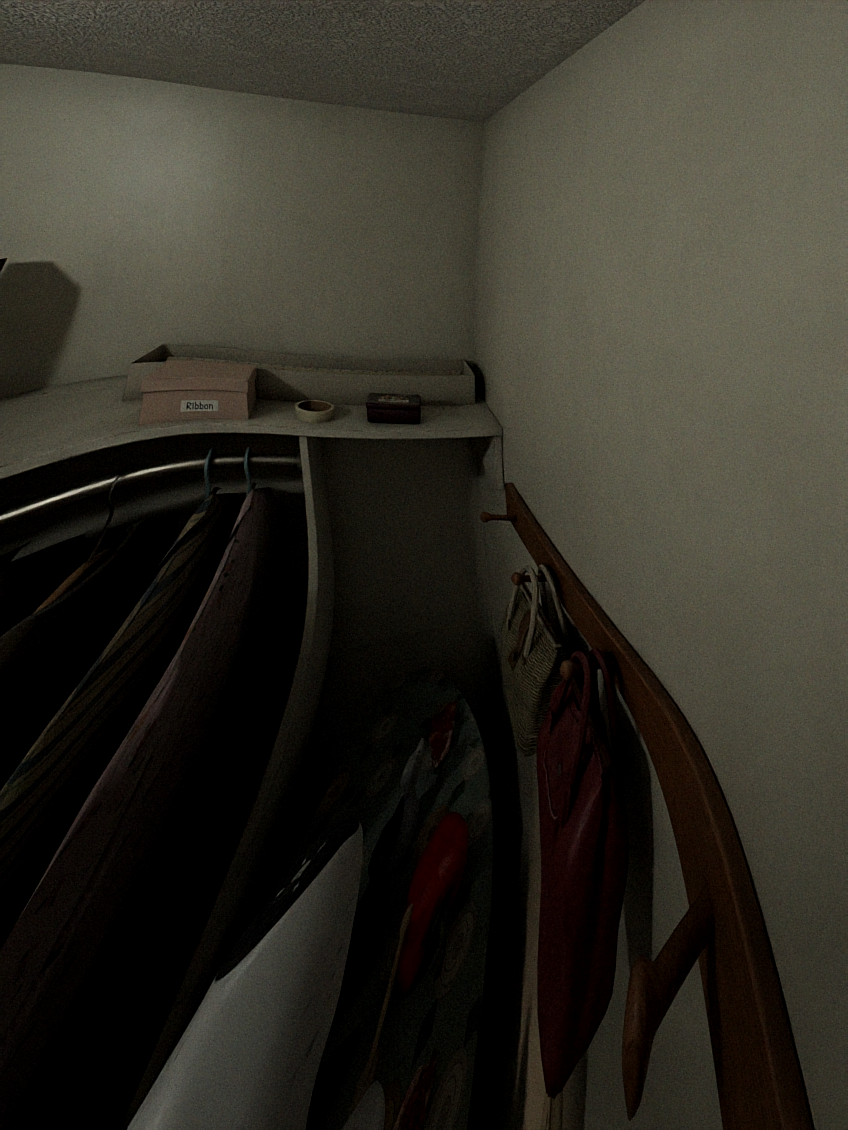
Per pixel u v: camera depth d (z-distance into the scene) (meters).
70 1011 0.710
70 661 0.737
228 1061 0.402
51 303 0.886
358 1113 0.440
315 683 0.887
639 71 0.678
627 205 0.662
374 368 1.245
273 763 0.753
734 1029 0.313
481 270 1.390
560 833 0.435
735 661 0.379
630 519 0.572
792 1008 0.295
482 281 1.369
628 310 0.629
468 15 0.733
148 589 0.670
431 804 0.827
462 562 1.243
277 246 1.191
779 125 0.442
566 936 0.404
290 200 1.231
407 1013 0.698
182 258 1.040
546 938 0.413
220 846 0.927
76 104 0.953
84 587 0.692
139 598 0.683
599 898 0.417
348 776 0.868
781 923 0.304
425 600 1.155
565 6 0.707
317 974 0.422
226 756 0.930
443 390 1.195
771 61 0.460
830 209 0.383
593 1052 0.501
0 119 0.893
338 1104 0.674
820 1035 0.278
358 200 1.328
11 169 0.889
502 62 0.956
